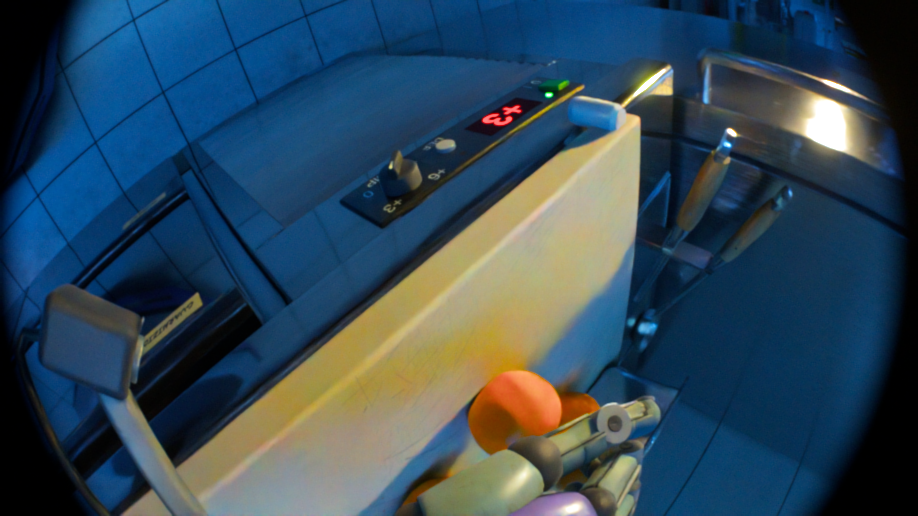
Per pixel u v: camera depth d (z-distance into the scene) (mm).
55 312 50
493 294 216
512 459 118
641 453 140
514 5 1058
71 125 544
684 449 674
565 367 345
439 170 314
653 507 604
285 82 900
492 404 221
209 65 745
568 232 251
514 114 363
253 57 814
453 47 761
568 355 337
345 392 165
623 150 271
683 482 621
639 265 488
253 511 148
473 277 198
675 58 515
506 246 209
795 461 536
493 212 226
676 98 419
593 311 340
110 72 573
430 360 199
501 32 790
